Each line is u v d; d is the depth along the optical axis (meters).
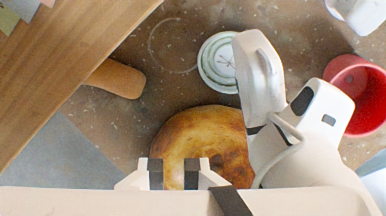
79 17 0.212
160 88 0.661
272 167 0.395
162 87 0.659
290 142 0.395
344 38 0.582
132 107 0.682
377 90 0.563
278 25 0.590
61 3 0.210
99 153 1.824
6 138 0.254
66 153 1.854
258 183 0.408
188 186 0.236
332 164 0.366
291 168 0.380
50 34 0.218
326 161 0.372
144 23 0.619
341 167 0.362
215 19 0.601
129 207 0.185
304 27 0.585
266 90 0.437
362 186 0.349
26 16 0.212
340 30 0.578
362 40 0.578
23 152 1.896
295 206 0.187
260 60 0.426
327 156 0.380
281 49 0.605
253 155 0.431
